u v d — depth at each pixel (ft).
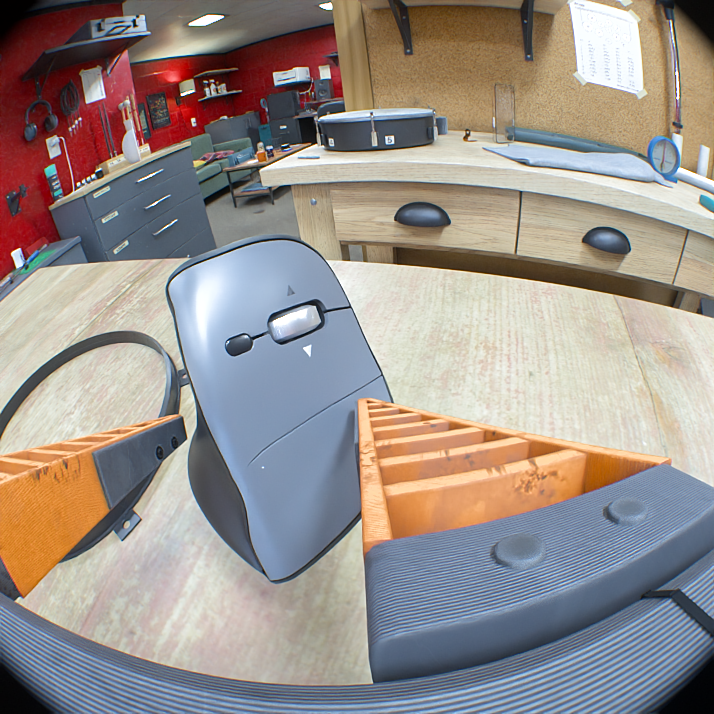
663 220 1.352
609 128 2.247
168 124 11.017
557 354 0.845
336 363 0.415
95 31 2.579
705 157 1.666
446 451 0.179
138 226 4.530
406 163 1.760
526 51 2.087
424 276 1.195
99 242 3.970
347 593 0.491
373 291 1.154
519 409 0.735
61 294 1.632
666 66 1.471
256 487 0.327
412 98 2.804
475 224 1.928
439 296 1.095
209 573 0.523
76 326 1.281
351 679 0.372
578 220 1.662
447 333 0.957
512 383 0.794
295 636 0.435
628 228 1.546
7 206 3.098
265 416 0.340
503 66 2.287
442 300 1.077
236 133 13.174
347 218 2.178
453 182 1.745
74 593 0.447
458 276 1.177
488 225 1.903
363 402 0.379
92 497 0.217
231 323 0.329
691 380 0.685
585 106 2.220
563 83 2.165
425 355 0.902
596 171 1.555
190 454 0.413
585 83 2.061
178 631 0.427
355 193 2.047
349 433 0.409
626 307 0.961
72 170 4.091
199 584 0.505
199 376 0.306
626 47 1.582
